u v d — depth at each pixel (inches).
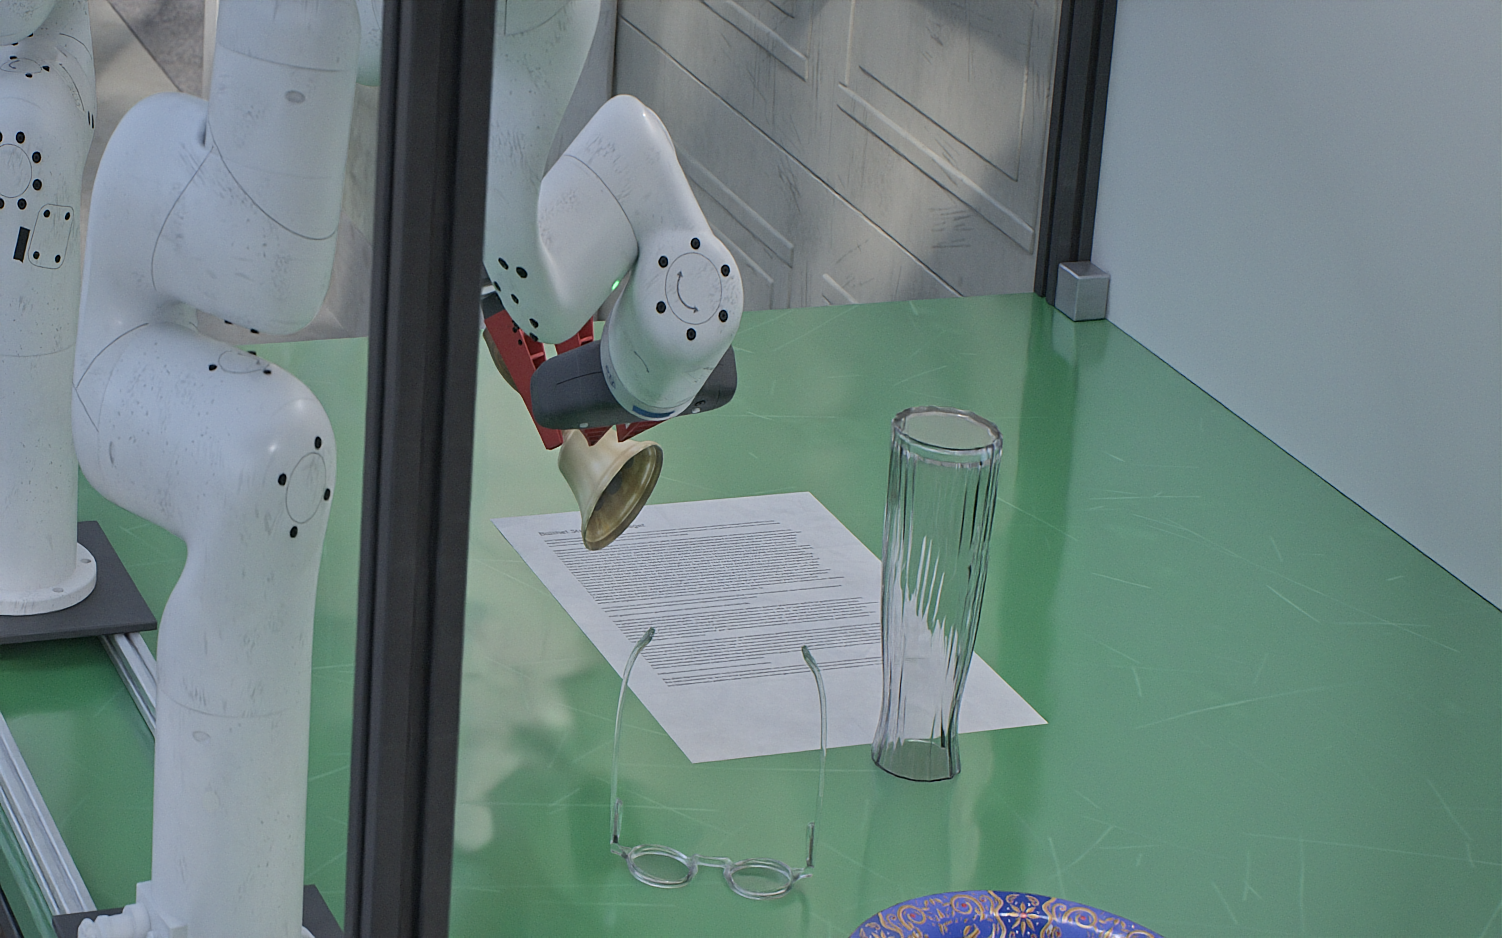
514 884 93.94
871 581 112.80
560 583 111.12
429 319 61.89
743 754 101.49
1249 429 126.77
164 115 82.09
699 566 112.97
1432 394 116.77
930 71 173.61
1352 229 120.51
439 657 63.49
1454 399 115.66
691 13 201.99
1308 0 122.19
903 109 176.97
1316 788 101.97
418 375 61.73
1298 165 123.33
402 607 62.94
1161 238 132.04
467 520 62.88
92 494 114.93
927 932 87.98
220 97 80.05
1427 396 117.04
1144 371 131.30
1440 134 115.57
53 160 100.15
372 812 64.20
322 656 105.41
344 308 246.56
